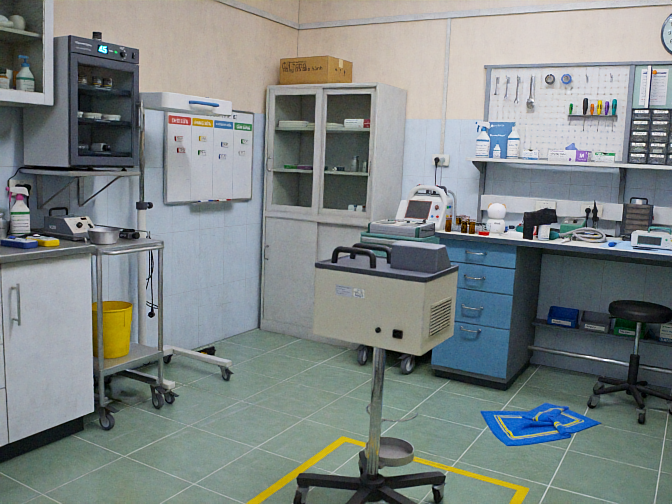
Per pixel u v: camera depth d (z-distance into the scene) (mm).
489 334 3611
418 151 4471
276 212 4590
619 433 3100
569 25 3874
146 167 3698
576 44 3866
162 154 3796
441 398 3507
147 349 3186
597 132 3825
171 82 3794
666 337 3635
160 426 2985
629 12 3693
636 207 3588
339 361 4092
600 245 3323
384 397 3490
